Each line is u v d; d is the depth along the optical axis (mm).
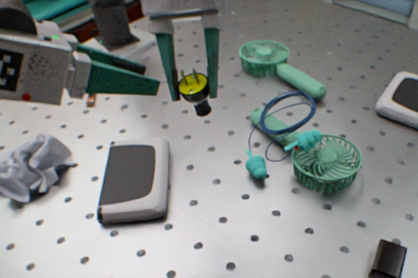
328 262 444
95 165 540
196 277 426
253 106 643
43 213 479
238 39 810
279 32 839
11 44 216
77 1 1501
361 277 432
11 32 221
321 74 720
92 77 273
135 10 2308
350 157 530
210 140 581
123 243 453
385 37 845
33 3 1459
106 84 285
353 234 472
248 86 684
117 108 634
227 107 644
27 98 245
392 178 539
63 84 255
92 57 303
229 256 446
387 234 473
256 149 570
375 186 527
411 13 2037
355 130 608
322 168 509
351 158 509
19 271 421
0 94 231
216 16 322
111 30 724
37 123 606
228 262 440
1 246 443
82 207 488
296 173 515
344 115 634
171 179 525
